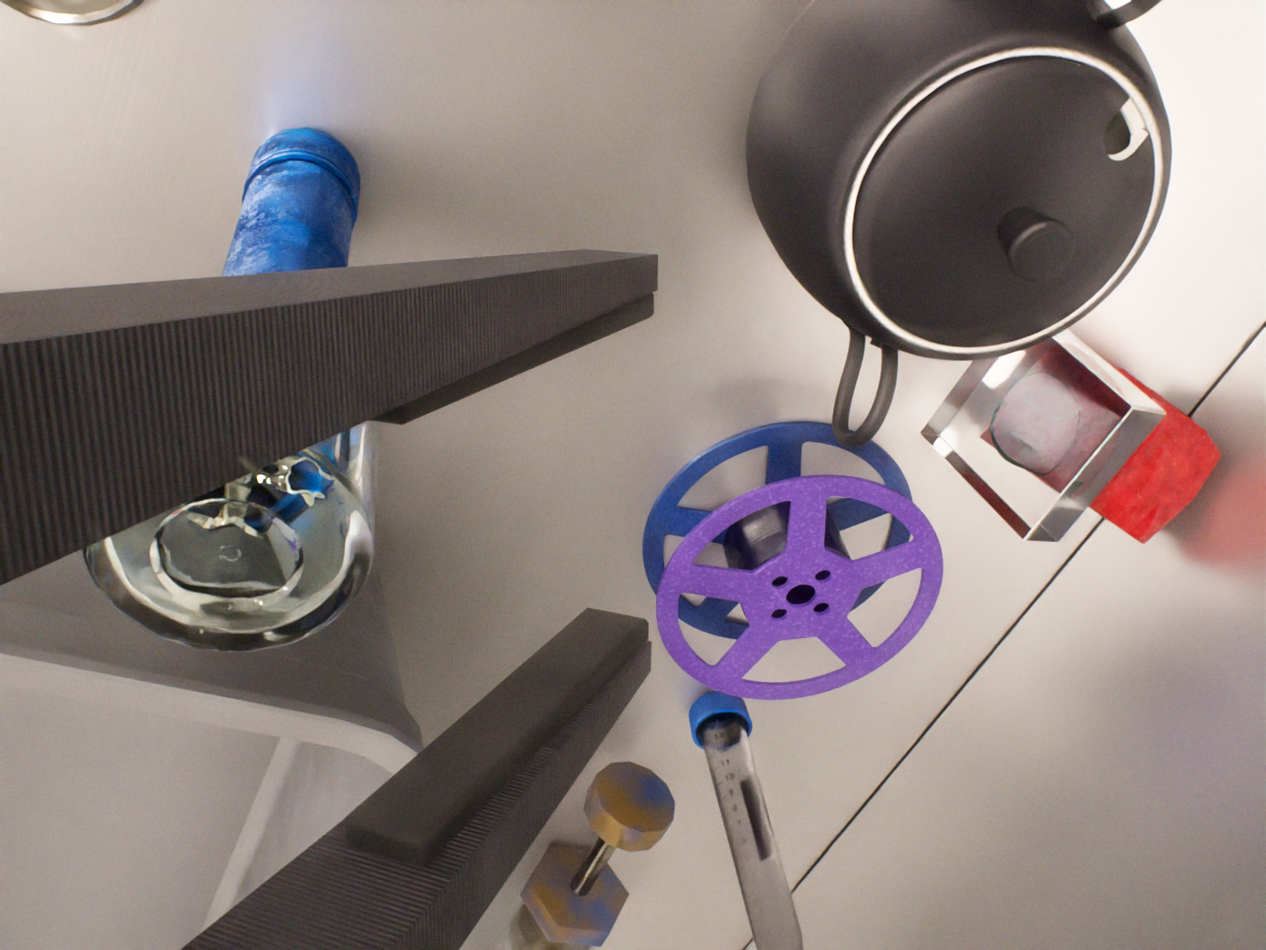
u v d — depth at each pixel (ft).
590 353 1.176
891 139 0.858
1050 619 1.421
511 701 0.271
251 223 0.871
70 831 1.427
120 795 1.406
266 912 0.212
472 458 1.226
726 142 1.074
